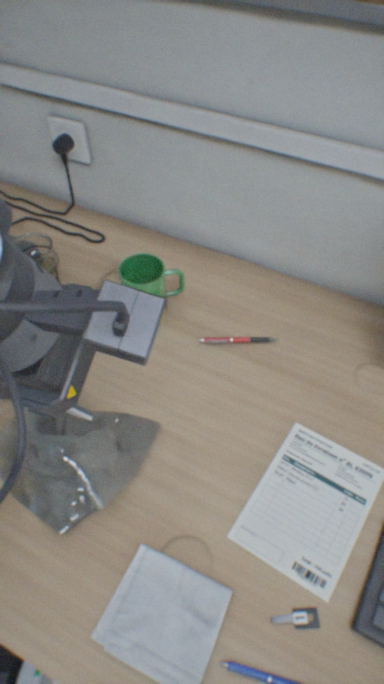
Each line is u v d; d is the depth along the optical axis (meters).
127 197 1.055
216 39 0.730
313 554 0.658
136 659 0.585
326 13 0.625
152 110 0.850
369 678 0.571
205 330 0.905
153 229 1.087
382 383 0.825
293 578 0.640
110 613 0.618
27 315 0.343
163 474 0.734
